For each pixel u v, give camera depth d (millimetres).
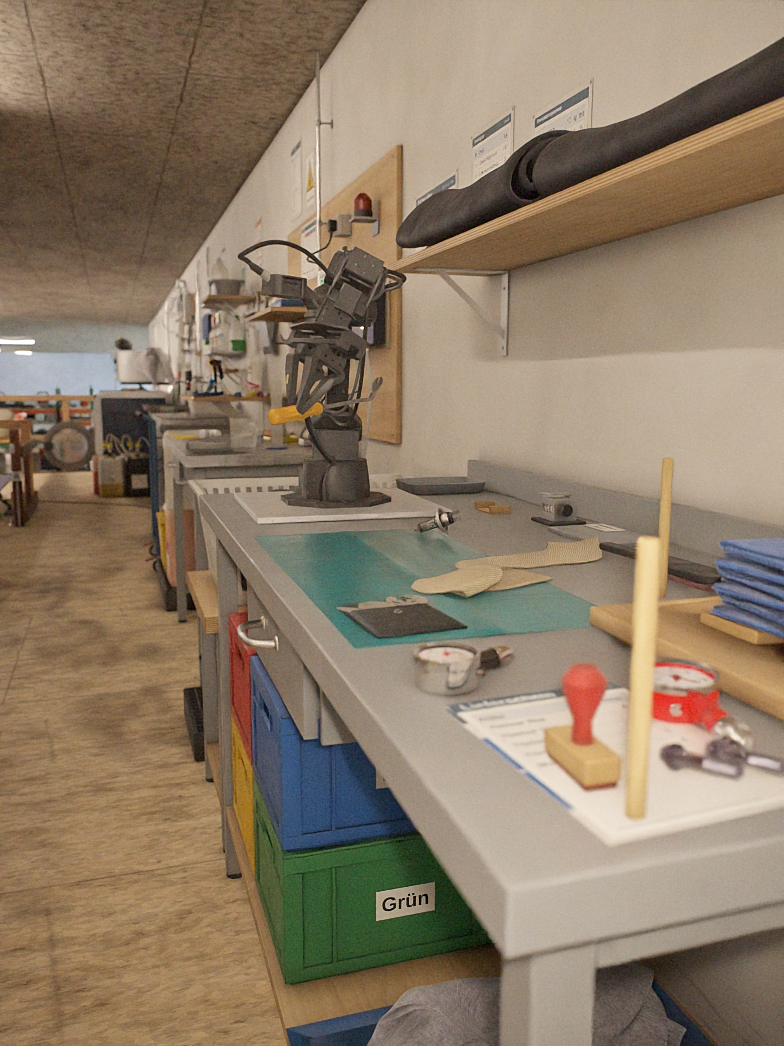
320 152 3468
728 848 464
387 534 1405
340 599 984
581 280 1607
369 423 2757
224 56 3278
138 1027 1538
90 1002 1599
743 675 655
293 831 1334
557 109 1658
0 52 3243
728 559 777
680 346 1337
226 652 1912
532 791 525
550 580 1086
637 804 486
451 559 1208
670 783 534
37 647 3735
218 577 1892
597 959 486
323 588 1037
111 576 5102
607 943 486
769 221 1147
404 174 2519
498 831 478
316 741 1328
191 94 3712
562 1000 482
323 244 3413
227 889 1957
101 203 5984
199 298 8261
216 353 5827
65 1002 1599
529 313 1811
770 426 1161
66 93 3703
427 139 2330
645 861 449
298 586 1049
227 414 4995
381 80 2684
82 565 5405
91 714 2984
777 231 1134
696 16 1267
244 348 5573
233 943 1768
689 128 955
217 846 2138
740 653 709
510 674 735
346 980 1394
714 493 1276
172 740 2769
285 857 1337
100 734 2815
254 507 1625
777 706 617
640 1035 1246
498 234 1427
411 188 2467
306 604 965
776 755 576
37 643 3792
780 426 1144
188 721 2793
